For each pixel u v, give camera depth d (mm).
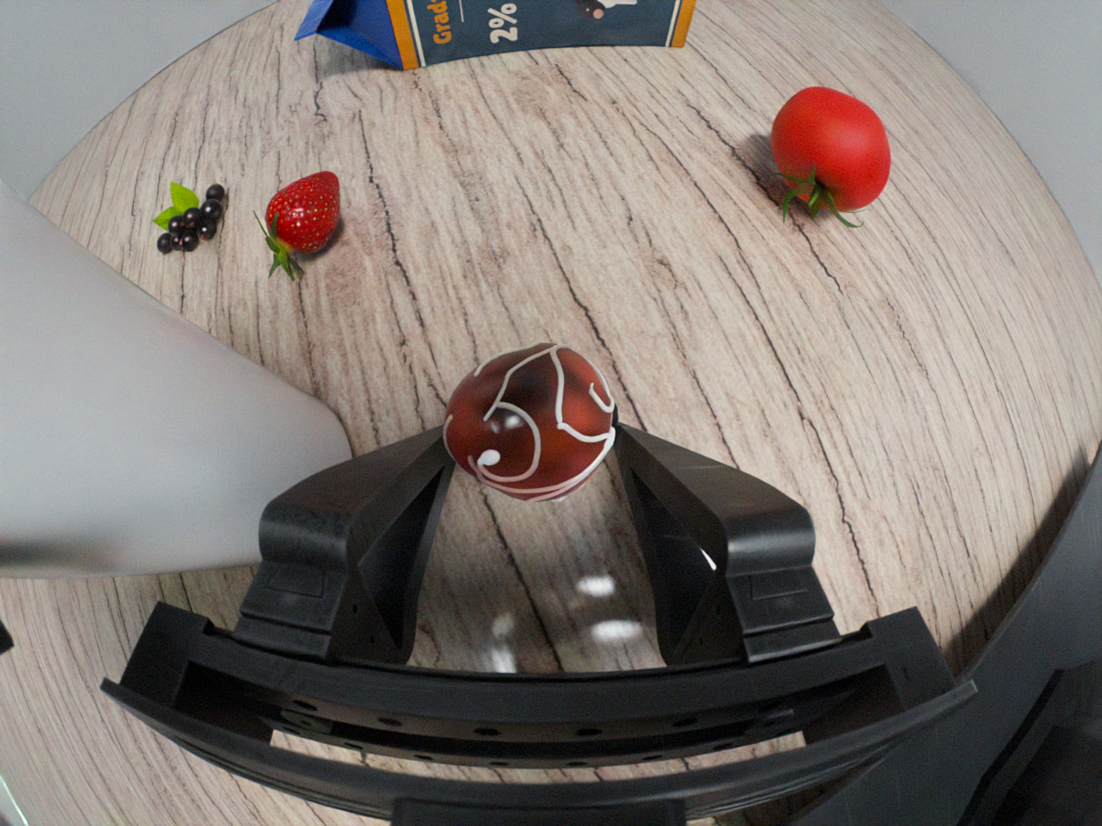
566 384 118
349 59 214
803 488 156
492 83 204
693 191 188
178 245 170
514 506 153
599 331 169
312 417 124
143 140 205
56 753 85
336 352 164
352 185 184
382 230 178
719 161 194
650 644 142
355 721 54
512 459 111
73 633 120
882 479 158
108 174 198
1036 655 109
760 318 173
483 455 110
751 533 72
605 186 186
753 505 79
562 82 205
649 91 206
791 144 147
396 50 191
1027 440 165
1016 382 174
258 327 166
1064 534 125
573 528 151
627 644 142
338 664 58
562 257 176
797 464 159
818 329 173
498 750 65
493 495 153
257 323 166
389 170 187
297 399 120
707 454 159
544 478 119
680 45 219
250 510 87
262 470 90
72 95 164
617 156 191
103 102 208
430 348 165
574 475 122
